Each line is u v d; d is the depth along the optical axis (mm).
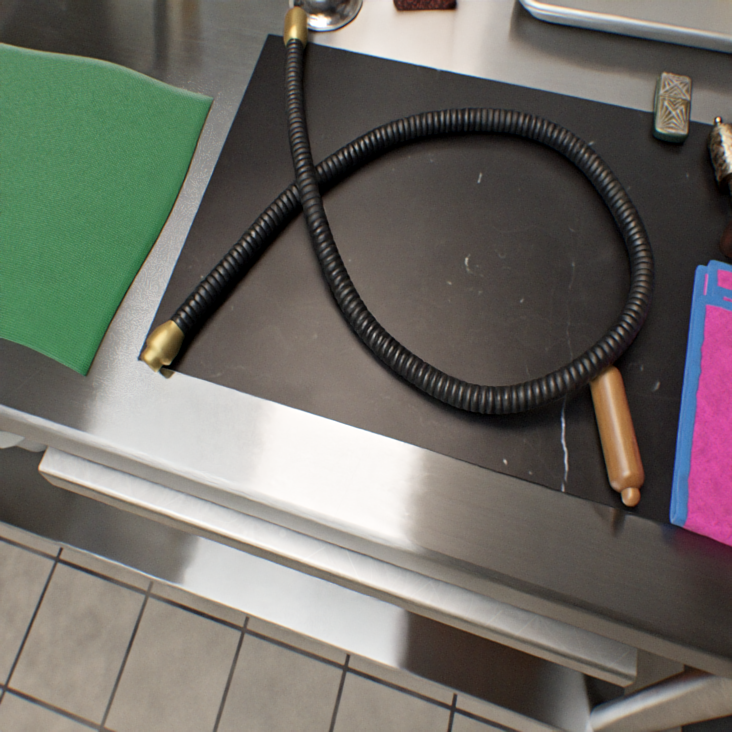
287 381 444
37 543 1355
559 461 413
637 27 524
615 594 382
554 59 546
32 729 1220
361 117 531
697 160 497
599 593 382
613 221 480
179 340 446
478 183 499
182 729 1207
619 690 980
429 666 1006
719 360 426
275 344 455
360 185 505
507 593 400
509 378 436
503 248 476
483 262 472
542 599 387
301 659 1243
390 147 517
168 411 441
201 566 1082
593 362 404
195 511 468
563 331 448
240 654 1252
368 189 503
